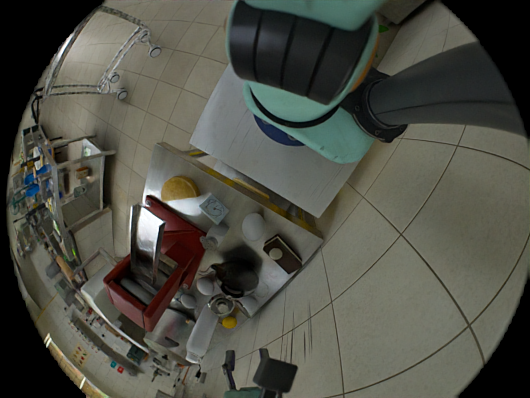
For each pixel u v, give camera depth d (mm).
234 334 763
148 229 310
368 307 231
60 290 1262
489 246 85
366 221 370
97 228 1405
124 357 1600
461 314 85
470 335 57
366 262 301
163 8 670
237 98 342
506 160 70
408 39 456
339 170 381
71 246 1026
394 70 545
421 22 311
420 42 335
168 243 557
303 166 387
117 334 1652
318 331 299
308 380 217
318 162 380
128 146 1262
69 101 1030
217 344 933
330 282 373
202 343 503
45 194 535
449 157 191
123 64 920
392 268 232
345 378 164
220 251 555
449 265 136
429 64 52
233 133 374
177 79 1013
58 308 1129
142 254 345
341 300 302
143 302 347
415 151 292
